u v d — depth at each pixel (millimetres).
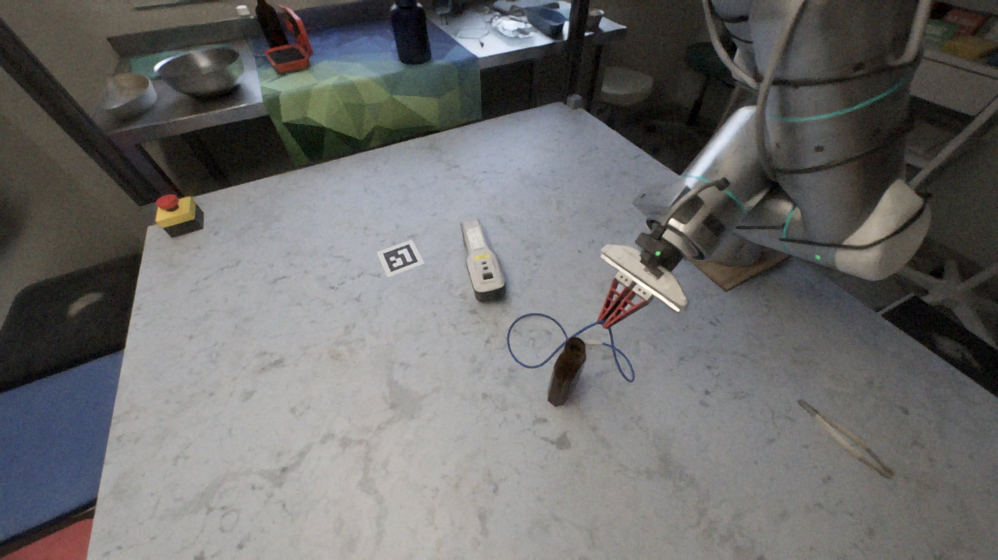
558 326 677
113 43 1179
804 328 669
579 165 1023
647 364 626
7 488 665
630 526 476
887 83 296
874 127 317
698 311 696
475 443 545
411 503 495
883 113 310
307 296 729
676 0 2135
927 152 1377
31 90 660
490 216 884
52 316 915
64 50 1168
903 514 481
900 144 333
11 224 1079
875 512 482
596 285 740
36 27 1110
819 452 531
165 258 802
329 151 1145
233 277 764
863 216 373
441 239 833
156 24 1225
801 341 652
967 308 1428
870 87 297
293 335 670
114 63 1241
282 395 596
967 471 513
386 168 1023
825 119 322
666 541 465
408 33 1057
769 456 529
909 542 461
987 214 1559
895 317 1297
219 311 707
